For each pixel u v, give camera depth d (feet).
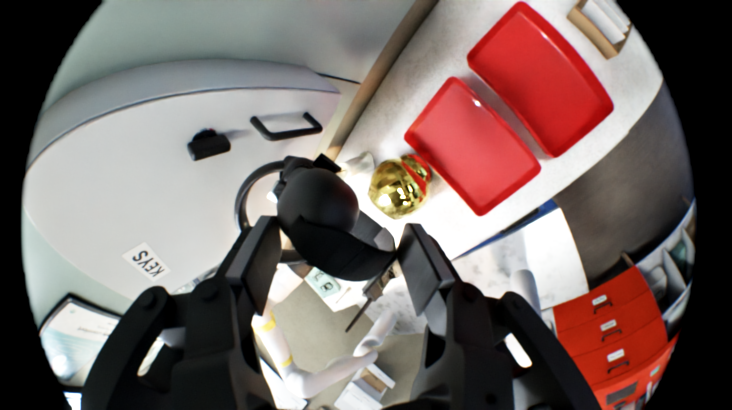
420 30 0.912
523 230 1.527
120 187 0.247
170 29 0.208
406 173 1.136
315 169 0.236
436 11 0.783
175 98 0.246
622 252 1.876
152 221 0.394
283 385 2.561
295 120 0.602
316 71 0.736
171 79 0.255
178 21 0.208
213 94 0.311
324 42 0.615
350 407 2.835
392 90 1.248
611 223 1.998
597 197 2.103
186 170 0.400
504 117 0.920
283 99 0.485
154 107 0.219
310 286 3.933
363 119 1.499
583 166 0.713
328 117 0.726
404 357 4.028
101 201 0.211
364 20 0.614
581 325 1.907
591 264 2.519
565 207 2.635
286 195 0.232
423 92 1.138
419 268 0.225
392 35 0.878
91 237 0.213
